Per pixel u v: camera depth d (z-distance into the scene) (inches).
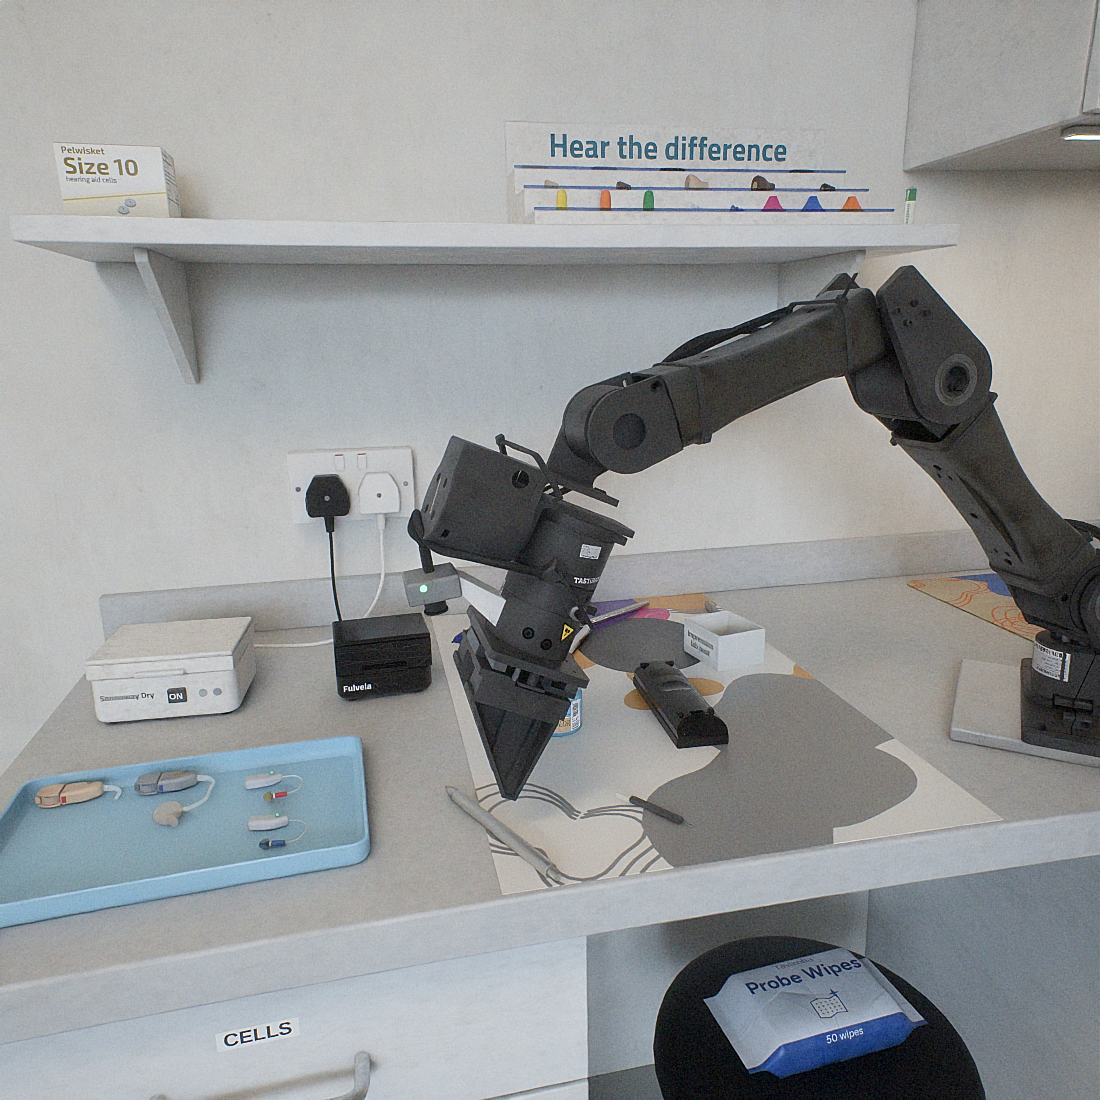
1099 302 48.60
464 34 38.42
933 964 49.01
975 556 49.90
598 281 42.23
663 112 41.05
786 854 23.58
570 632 23.09
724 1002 37.68
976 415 25.55
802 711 32.14
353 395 40.96
